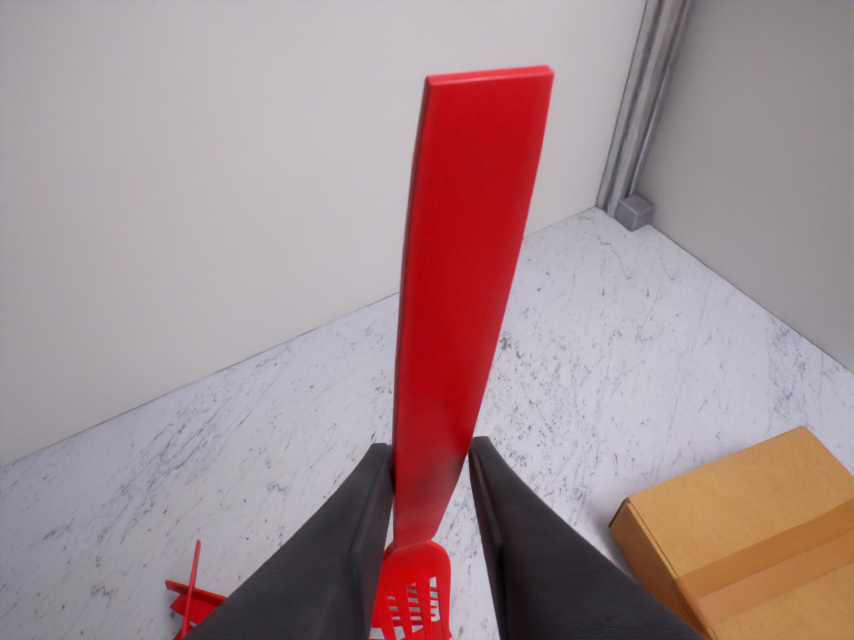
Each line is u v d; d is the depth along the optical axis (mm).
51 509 438
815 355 515
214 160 384
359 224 492
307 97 389
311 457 461
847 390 490
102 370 451
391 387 505
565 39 476
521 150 55
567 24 466
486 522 77
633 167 614
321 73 383
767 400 485
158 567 407
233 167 395
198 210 403
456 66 436
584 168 608
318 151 422
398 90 424
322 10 356
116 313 423
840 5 396
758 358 515
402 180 484
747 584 336
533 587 54
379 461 106
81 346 426
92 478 454
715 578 340
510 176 57
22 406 434
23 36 288
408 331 73
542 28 455
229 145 383
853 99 413
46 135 322
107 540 421
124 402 486
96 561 411
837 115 426
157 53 324
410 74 420
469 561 404
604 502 430
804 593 334
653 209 629
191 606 346
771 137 478
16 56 291
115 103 330
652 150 595
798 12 421
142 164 361
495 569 67
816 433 463
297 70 373
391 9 379
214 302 465
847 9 393
